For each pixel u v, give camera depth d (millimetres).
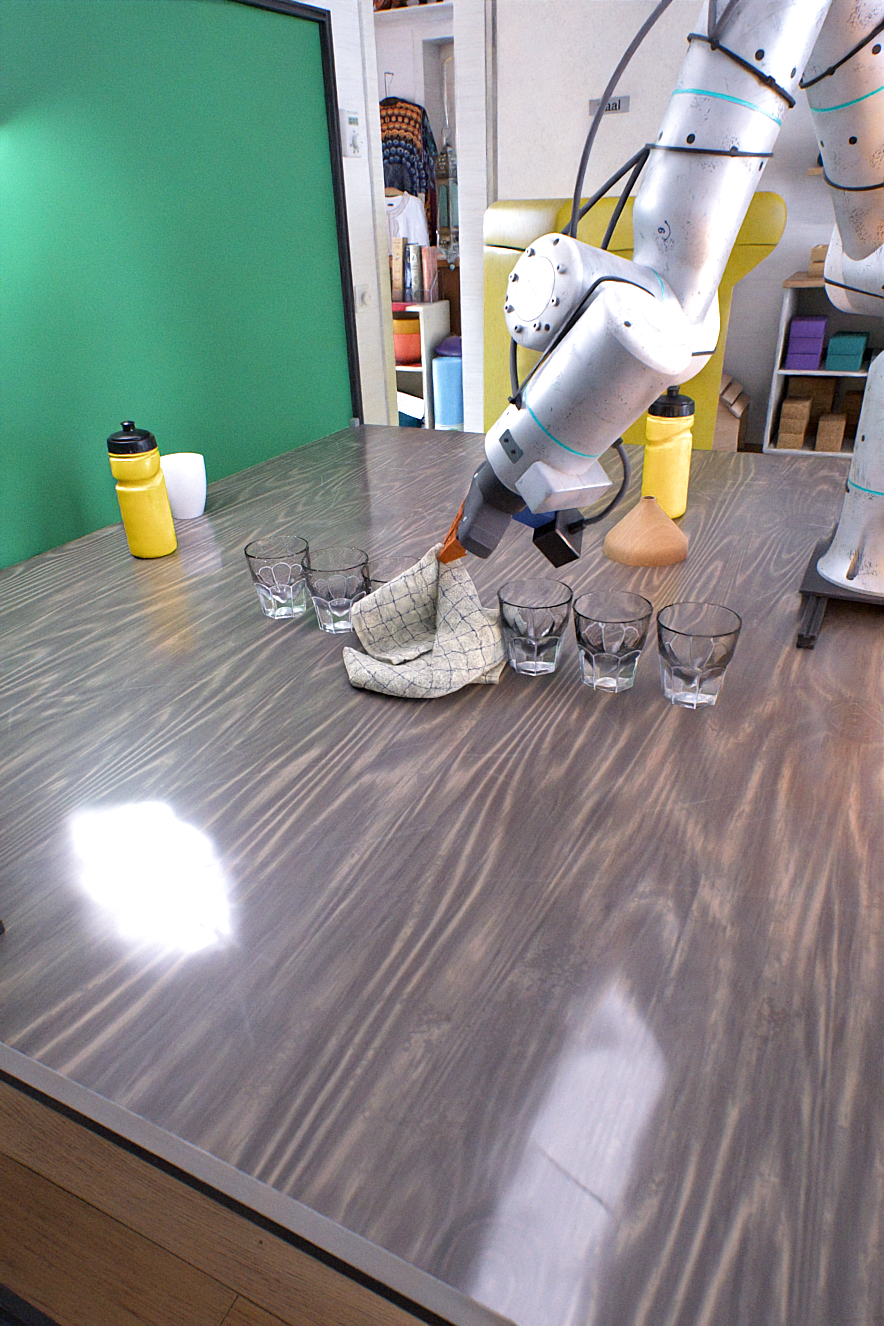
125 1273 1241
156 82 1454
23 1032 585
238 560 1351
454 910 666
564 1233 458
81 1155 1396
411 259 4063
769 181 4474
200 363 1652
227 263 1669
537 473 810
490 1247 454
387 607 1000
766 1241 452
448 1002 590
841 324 4577
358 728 903
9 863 738
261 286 1765
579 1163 490
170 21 1459
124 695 986
